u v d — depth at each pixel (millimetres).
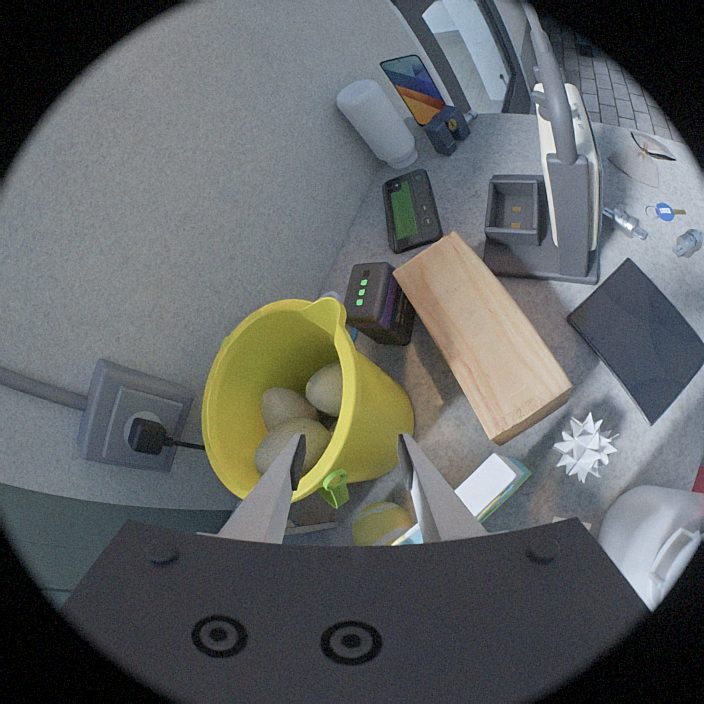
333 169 505
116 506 359
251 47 314
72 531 302
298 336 369
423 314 346
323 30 378
